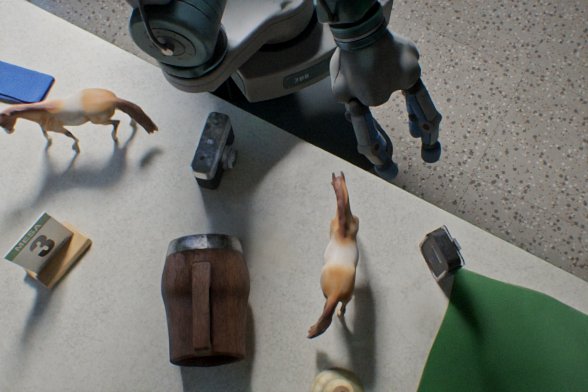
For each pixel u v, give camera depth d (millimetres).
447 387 861
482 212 1627
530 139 1701
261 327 898
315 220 956
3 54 1076
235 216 961
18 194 980
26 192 981
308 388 867
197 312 750
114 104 912
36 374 880
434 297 910
